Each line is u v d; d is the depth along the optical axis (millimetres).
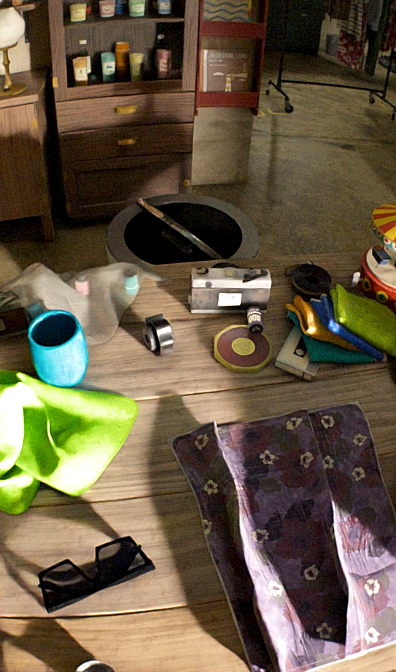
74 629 489
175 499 621
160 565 556
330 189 2636
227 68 2046
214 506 615
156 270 935
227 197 2495
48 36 1785
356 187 2685
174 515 605
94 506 607
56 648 468
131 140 1926
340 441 689
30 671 442
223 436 690
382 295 873
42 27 1742
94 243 2176
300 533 590
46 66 1899
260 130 3183
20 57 1829
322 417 716
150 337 750
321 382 765
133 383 749
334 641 485
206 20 1796
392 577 541
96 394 720
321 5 4701
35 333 698
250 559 539
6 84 1617
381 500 621
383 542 577
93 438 661
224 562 561
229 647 484
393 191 2703
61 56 1587
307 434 675
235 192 2536
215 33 1848
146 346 802
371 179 2783
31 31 1743
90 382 746
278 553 571
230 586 539
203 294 825
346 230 2348
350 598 499
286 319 858
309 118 3449
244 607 520
